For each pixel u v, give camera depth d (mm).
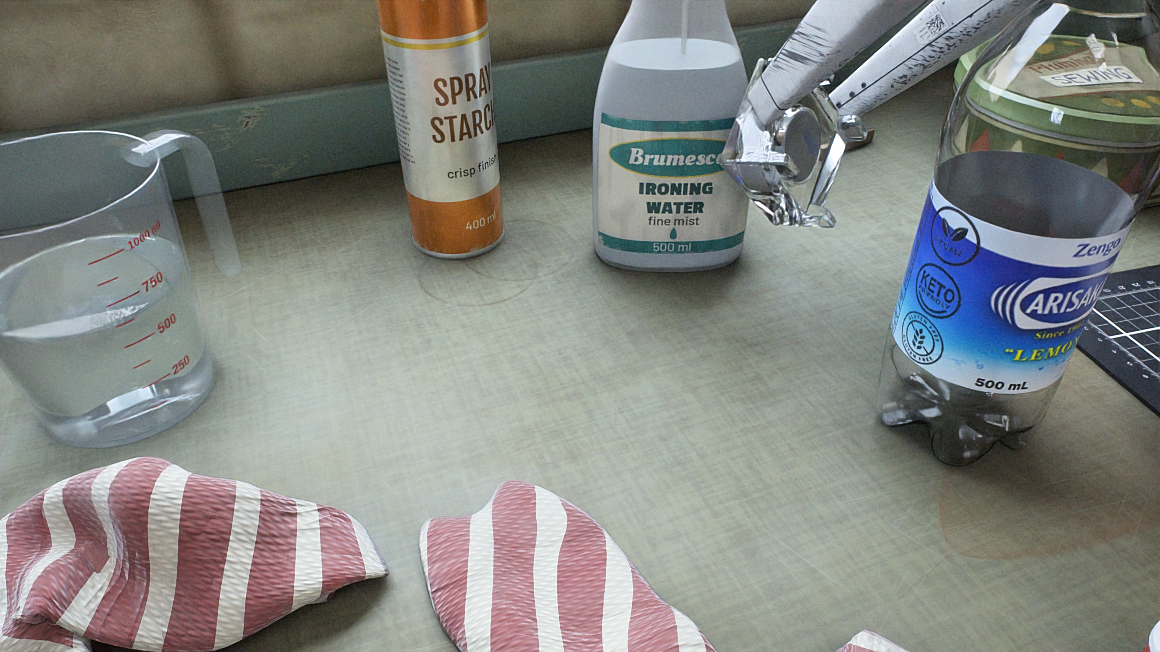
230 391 404
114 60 518
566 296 465
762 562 321
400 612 305
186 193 558
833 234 515
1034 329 307
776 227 523
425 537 326
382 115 577
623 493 349
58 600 272
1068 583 312
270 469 363
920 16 401
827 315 448
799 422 382
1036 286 295
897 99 685
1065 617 300
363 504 346
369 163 594
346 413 391
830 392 398
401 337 437
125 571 287
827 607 305
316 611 306
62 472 363
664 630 283
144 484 284
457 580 303
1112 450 366
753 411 389
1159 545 325
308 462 366
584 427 381
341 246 511
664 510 342
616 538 331
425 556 318
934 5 395
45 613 265
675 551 325
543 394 400
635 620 294
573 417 387
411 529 336
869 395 396
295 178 580
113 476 287
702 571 318
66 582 280
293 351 429
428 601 309
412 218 495
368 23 561
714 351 424
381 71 583
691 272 483
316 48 558
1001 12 376
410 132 452
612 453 368
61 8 492
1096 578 313
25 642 266
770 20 676
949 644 292
